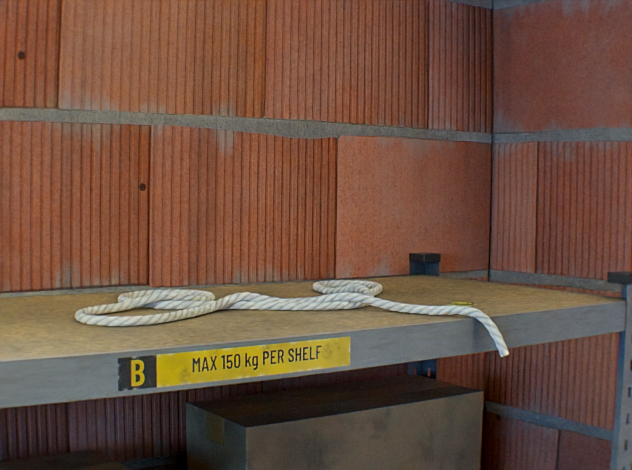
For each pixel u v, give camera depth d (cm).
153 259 140.7
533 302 127.6
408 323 107.5
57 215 131.7
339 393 145.9
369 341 102.7
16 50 126.8
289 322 107.2
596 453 160.4
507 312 117.3
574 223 164.2
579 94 162.5
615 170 156.8
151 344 90.8
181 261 143.4
